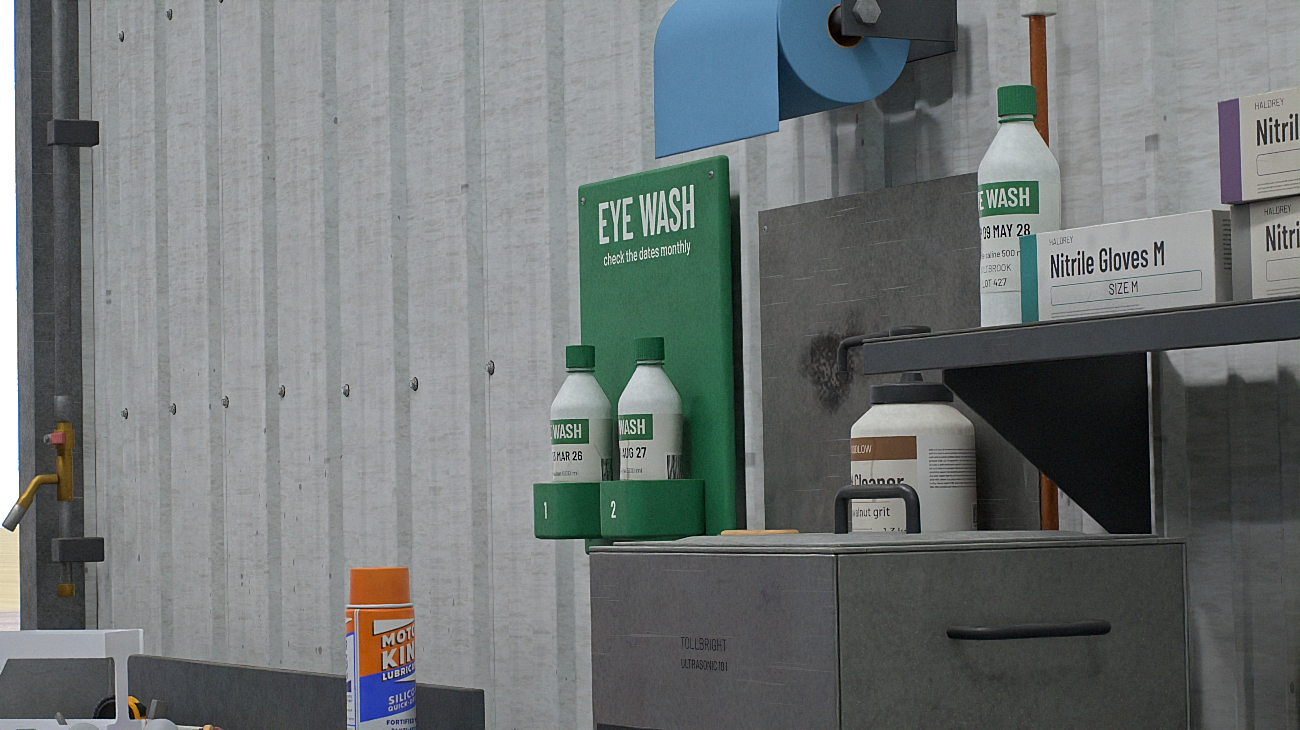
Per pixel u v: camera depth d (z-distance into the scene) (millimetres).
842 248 3046
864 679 2096
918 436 2764
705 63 2932
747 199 3219
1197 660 2593
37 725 4001
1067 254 2425
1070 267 2421
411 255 4014
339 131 4227
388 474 4076
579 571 3591
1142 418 2611
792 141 3166
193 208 4733
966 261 2856
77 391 5131
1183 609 2228
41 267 5112
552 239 3620
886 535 2191
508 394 3750
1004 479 2801
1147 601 2213
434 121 3952
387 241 4082
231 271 4588
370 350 4130
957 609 2135
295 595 4362
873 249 2996
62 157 5042
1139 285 2348
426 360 3971
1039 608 2168
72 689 4567
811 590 2113
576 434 3384
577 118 3599
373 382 4121
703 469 3263
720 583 2223
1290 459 2484
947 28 2867
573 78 3609
